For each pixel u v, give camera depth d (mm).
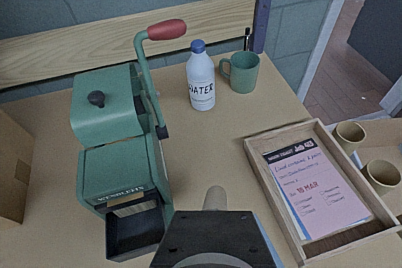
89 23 579
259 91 666
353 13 2536
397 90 1587
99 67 719
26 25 577
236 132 585
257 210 467
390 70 1873
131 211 424
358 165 1158
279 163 515
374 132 1406
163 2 623
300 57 926
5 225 459
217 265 94
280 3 720
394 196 1339
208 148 561
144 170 369
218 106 641
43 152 583
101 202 371
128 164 377
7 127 519
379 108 1733
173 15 607
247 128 590
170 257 138
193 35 668
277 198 473
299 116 603
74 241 452
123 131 394
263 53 769
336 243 418
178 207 480
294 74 995
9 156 498
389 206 1308
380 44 1901
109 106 380
